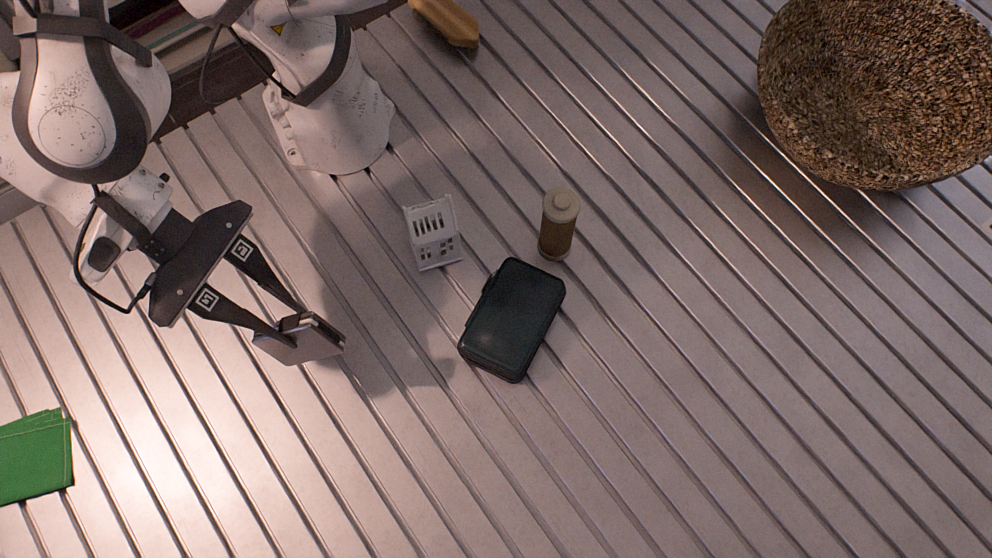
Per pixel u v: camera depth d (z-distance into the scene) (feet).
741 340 3.271
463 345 3.129
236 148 3.744
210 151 3.692
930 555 2.912
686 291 3.366
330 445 3.110
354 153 3.540
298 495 3.032
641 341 3.275
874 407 3.147
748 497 3.008
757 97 3.804
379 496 3.026
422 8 3.868
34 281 3.424
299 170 3.643
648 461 3.069
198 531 2.980
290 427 3.142
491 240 3.479
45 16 1.782
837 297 3.348
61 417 3.166
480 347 3.121
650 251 3.447
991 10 3.990
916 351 3.242
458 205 3.555
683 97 3.808
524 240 3.477
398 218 3.531
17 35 1.807
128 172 2.046
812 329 3.288
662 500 3.045
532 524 2.977
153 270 3.439
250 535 2.972
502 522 2.981
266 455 3.136
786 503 2.997
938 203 3.530
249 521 2.993
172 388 3.215
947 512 2.975
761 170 3.612
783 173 3.604
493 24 3.990
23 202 6.273
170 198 3.589
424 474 3.059
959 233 3.466
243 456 3.096
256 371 3.241
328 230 3.510
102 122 1.900
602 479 3.081
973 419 3.121
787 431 3.112
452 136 3.757
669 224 3.502
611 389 3.191
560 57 3.897
